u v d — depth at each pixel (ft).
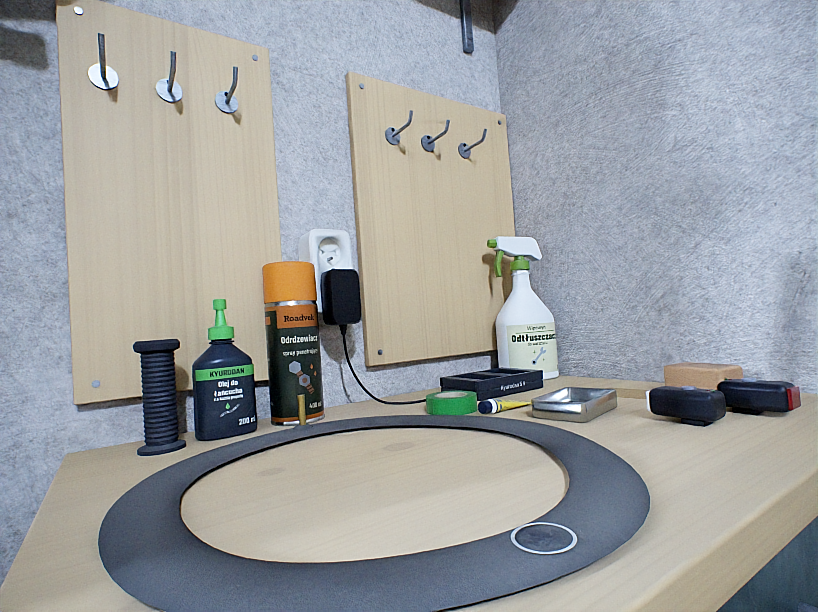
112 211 1.608
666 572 0.599
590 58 2.312
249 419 1.615
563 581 0.596
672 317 2.023
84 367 1.531
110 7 1.649
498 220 2.699
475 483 0.971
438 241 2.431
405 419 1.543
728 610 0.750
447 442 1.311
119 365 1.587
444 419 1.498
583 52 2.344
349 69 2.256
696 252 1.928
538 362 2.368
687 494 0.838
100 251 1.580
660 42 2.018
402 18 2.467
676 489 0.864
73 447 1.541
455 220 2.509
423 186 2.400
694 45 1.902
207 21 1.888
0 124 1.494
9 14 1.527
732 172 1.805
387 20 2.409
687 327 1.971
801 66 1.612
